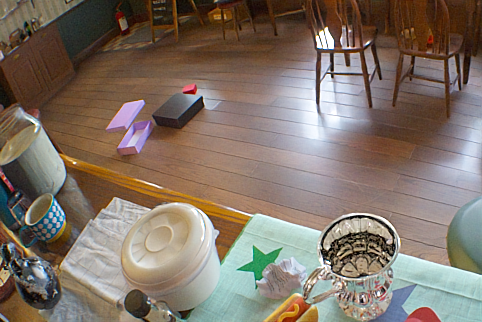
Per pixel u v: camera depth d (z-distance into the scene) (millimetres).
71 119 3112
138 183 726
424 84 2773
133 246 476
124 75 3564
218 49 3578
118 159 2514
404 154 2269
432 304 514
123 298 537
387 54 3134
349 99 2694
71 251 606
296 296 487
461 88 2682
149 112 2902
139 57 3849
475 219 951
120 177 746
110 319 518
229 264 578
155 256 463
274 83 2945
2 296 536
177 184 2258
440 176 2133
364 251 516
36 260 486
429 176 2138
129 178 741
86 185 744
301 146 2384
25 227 578
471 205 988
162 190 704
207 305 532
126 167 2435
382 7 3727
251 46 3510
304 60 3169
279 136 2471
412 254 1813
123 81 3456
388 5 3220
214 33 3932
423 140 2343
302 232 609
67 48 3956
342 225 470
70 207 701
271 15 3421
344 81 2868
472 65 2952
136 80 3402
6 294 541
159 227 495
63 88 3768
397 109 2574
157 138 2621
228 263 580
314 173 2219
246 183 2206
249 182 2210
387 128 2442
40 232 594
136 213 667
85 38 4198
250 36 3701
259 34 3707
